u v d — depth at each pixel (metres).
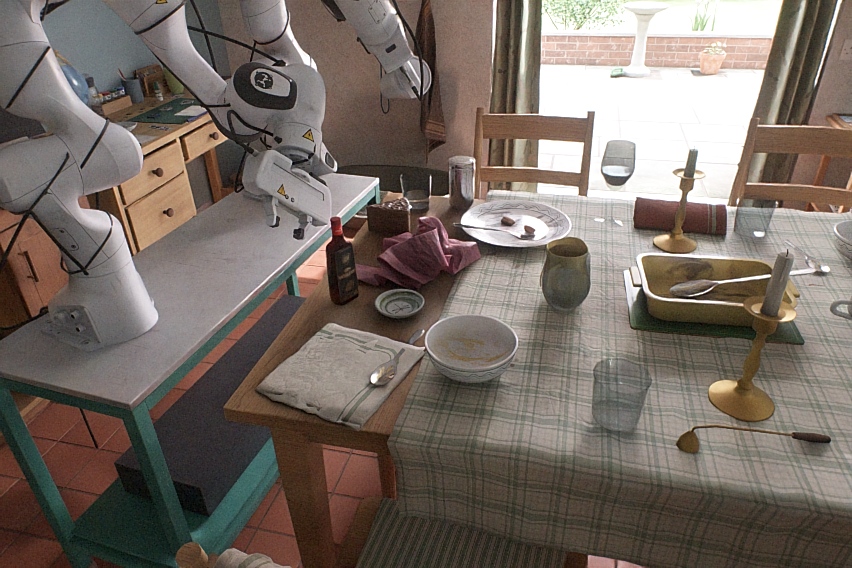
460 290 1.235
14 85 0.975
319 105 1.129
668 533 0.861
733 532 0.824
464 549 1.027
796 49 2.811
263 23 1.521
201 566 0.570
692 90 5.580
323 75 3.343
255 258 1.466
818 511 0.753
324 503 1.160
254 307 1.351
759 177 3.050
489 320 1.050
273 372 1.020
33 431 1.996
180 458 1.449
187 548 0.571
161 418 1.568
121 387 1.067
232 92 1.065
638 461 0.831
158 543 1.367
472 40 3.065
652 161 4.015
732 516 0.799
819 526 0.772
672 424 0.898
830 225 1.436
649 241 1.410
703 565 0.865
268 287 1.393
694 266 1.221
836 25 2.684
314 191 1.141
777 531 0.801
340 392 0.972
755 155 3.059
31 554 1.603
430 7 2.972
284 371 1.023
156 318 1.244
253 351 1.804
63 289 1.177
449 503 0.945
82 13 2.413
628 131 4.578
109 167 1.066
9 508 1.732
